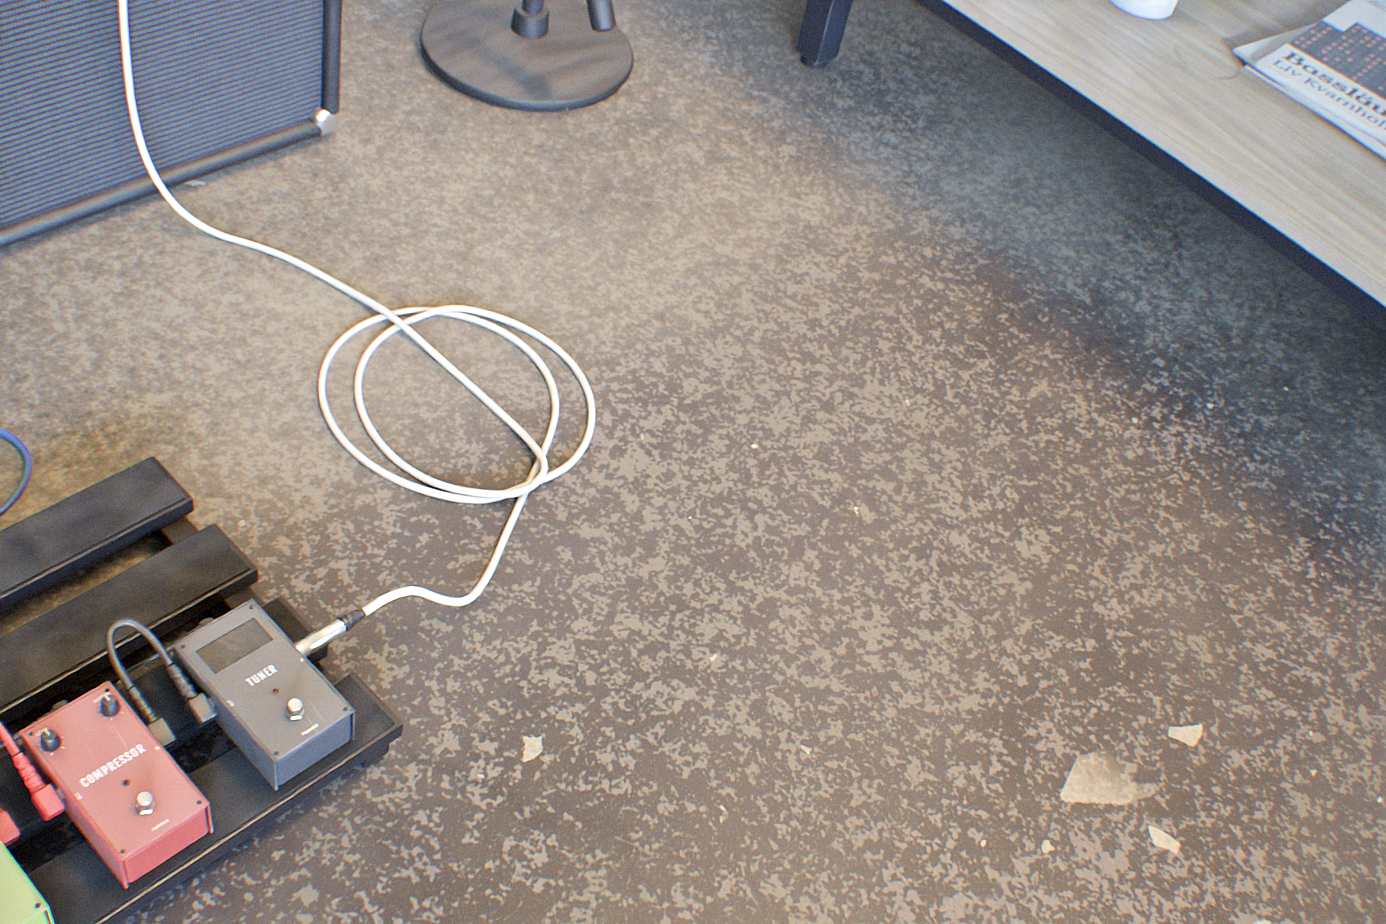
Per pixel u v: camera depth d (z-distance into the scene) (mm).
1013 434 1443
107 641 986
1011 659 1248
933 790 1143
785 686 1186
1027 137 1828
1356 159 1550
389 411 1312
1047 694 1229
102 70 1310
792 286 1537
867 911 1061
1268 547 1401
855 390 1444
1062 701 1226
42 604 1107
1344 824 1190
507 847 1044
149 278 1372
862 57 1886
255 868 996
